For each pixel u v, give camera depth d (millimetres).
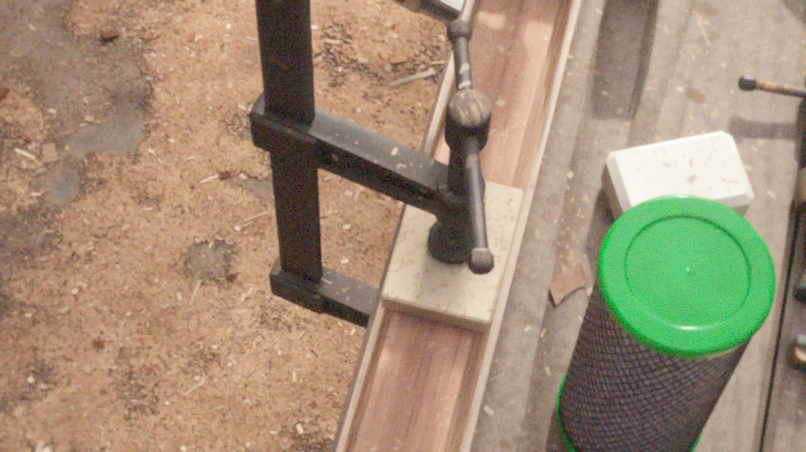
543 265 776
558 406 729
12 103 1751
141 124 1742
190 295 1646
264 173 1716
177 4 1818
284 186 739
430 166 676
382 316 740
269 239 1679
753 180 801
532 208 791
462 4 853
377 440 686
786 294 780
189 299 1644
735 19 847
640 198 765
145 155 1724
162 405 1589
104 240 1674
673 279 602
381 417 691
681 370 606
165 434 1575
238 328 1630
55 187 1703
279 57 643
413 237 719
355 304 812
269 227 1685
